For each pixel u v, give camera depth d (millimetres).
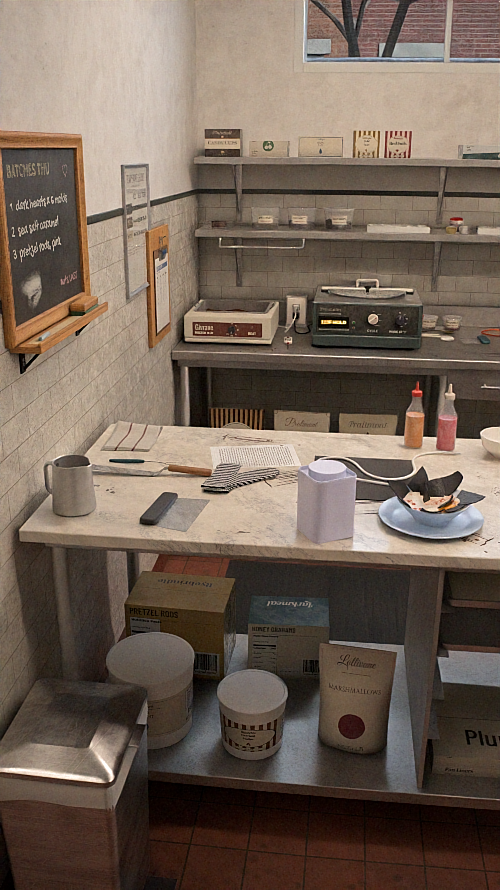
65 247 2051
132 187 2662
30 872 1675
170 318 3274
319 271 3888
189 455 2232
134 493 1985
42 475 1982
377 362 3292
